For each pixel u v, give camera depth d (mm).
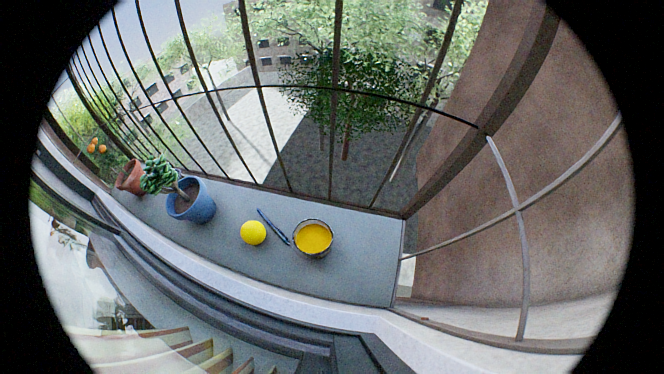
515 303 280
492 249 494
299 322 222
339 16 97
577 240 130
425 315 267
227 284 257
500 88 110
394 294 346
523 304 63
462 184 822
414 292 1018
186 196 345
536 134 307
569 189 181
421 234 1221
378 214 449
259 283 326
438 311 326
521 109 359
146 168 211
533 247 296
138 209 415
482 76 573
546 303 150
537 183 319
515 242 384
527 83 75
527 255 81
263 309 238
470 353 63
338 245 405
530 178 354
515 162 433
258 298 251
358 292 350
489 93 550
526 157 372
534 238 302
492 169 579
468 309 332
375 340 186
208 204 389
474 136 176
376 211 453
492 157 581
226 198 457
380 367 105
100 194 327
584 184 122
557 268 176
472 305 436
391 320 210
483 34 409
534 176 334
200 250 374
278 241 404
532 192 341
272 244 399
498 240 475
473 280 540
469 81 716
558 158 220
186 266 263
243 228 355
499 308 268
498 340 63
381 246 406
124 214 301
